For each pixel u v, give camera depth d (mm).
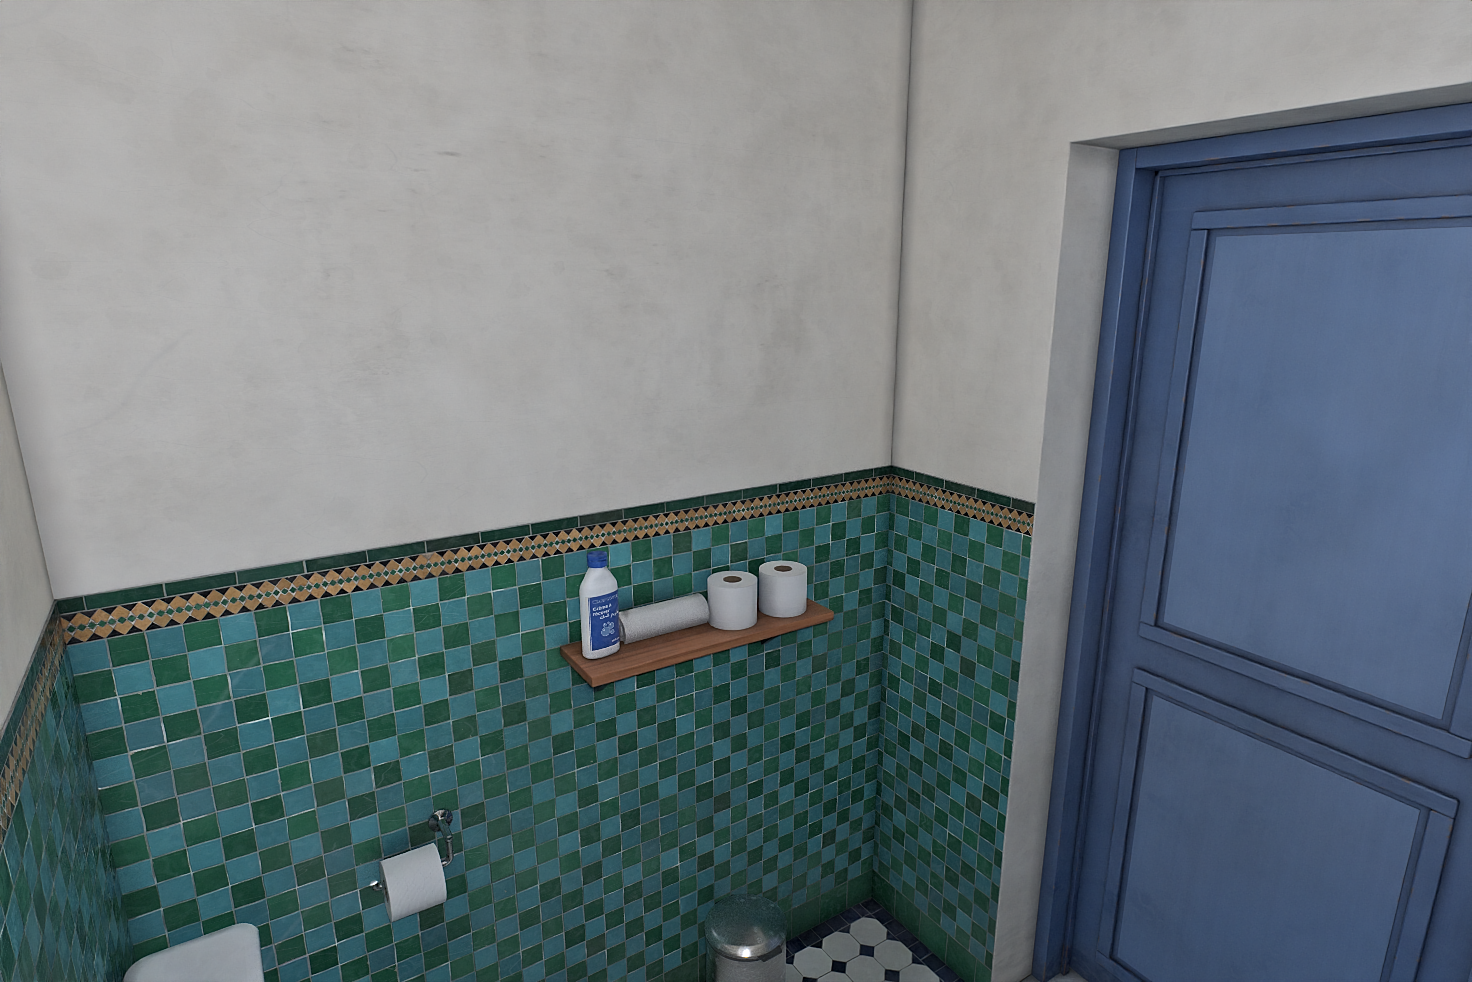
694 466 1817
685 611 1793
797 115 1773
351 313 1383
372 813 1580
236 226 1271
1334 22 1219
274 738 1454
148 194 1205
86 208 1170
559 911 1865
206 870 1439
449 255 1448
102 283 1197
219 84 1223
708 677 1958
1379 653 1501
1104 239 1722
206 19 1199
